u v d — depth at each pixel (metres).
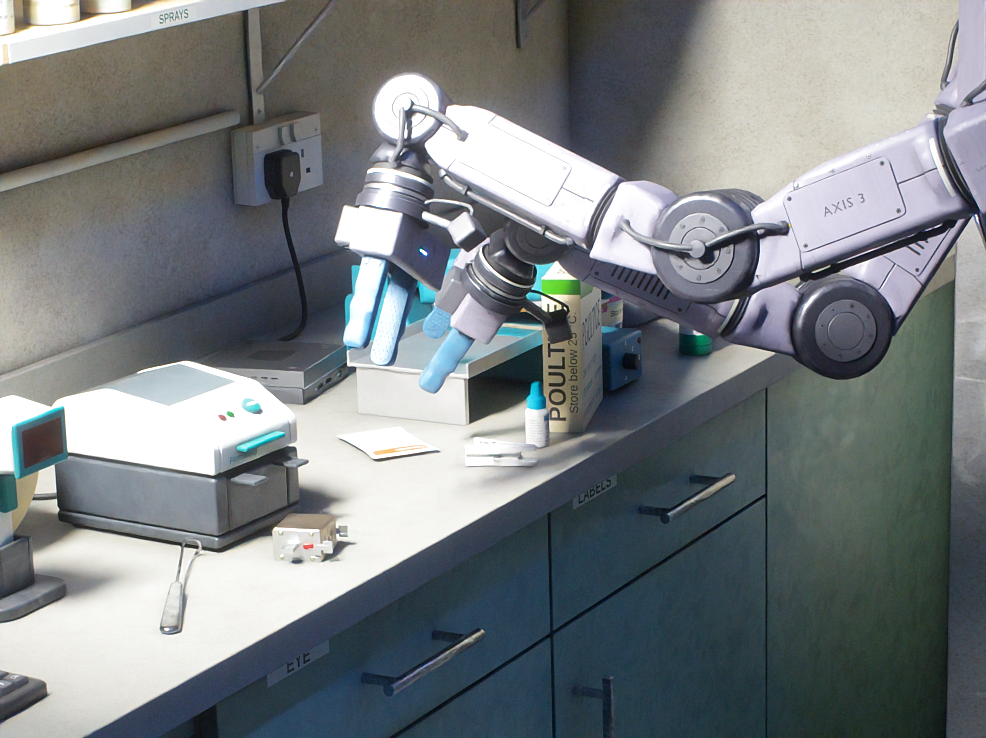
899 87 3.886
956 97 2.813
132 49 3.211
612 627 3.098
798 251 2.508
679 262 2.544
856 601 3.720
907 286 2.852
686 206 2.536
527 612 2.921
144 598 2.535
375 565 2.604
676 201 2.542
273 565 2.613
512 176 2.615
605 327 3.206
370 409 3.100
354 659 2.634
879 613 3.799
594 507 3.026
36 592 2.521
